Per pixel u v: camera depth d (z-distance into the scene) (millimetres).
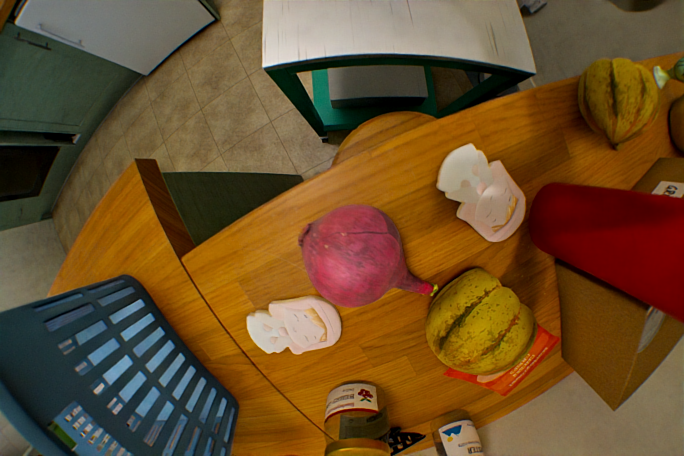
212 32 851
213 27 842
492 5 239
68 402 72
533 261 211
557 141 178
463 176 183
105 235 210
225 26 846
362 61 309
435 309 177
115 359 138
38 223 969
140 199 198
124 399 306
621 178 181
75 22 281
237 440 307
